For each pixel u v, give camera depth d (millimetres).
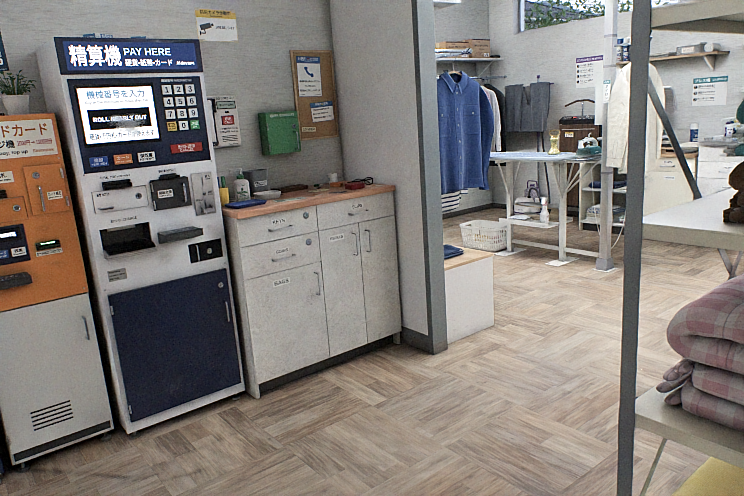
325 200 2768
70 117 2133
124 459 2319
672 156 4820
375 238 3018
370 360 3071
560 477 2018
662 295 3728
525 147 6689
